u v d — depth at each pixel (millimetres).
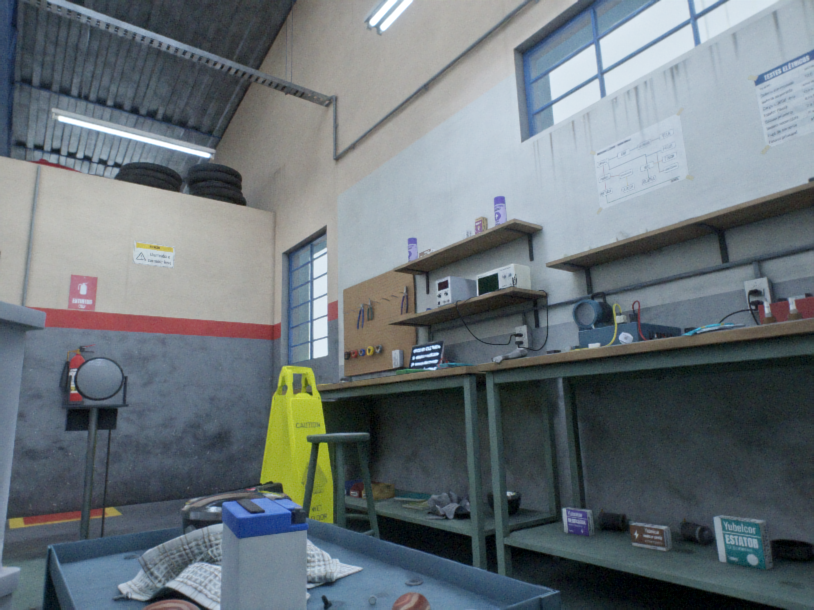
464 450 3128
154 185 5350
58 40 6020
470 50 3397
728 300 2036
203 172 5820
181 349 5049
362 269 4261
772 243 1933
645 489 2230
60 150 7696
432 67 3740
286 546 526
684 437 2121
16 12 5553
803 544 1682
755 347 1425
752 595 1375
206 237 5385
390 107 4143
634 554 1767
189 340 5107
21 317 744
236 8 5990
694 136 2199
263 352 5522
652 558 1713
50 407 4363
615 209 2466
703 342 1500
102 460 4511
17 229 4450
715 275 2082
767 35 2011
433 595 656
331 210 4796
